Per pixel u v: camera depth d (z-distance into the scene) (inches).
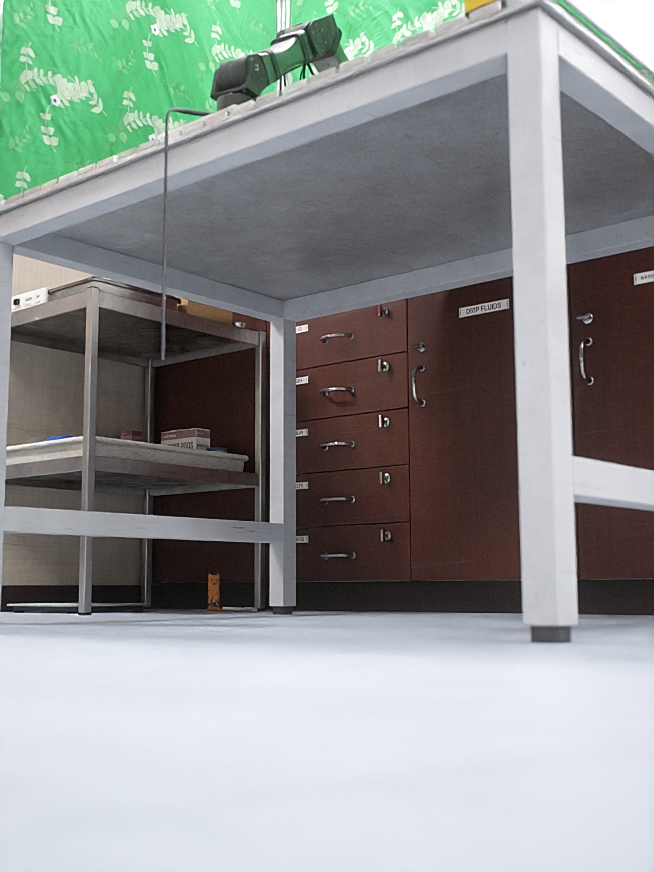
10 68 89.83
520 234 53.51
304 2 115.40
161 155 72.16
